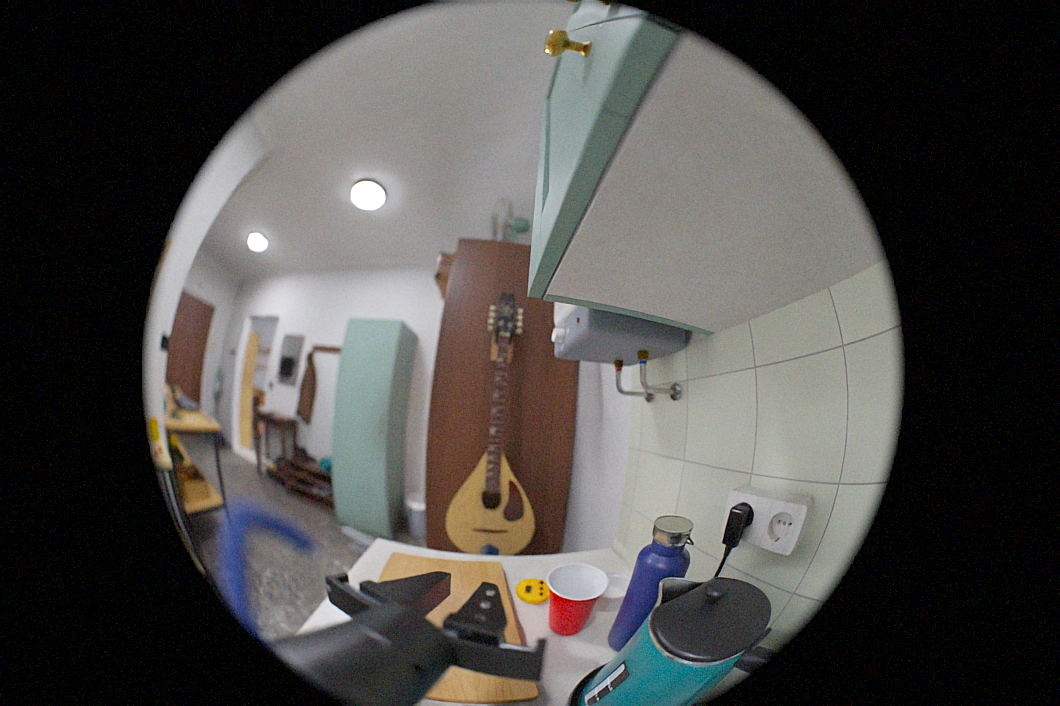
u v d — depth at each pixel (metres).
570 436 0.907
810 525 0.070
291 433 1.768
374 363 1.636
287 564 0.585
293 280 2.007
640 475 0.467
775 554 0.101
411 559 0.360
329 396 1.926
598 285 0.235
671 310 0.262
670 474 0.372
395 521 1.602
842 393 0.075
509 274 0.978
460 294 0.935
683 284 0.200
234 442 1.498
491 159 1.103
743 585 0.077
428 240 1.966
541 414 0.905
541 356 0.941
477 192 1.403
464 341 0.908
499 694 0.072
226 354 1.621
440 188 1.336
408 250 2.104
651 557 0.191
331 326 2.030
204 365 1.165
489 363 0.908
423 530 1.648
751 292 0.171
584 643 0.181
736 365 0.258
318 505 1.469
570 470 0.886
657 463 0.418
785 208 0.059
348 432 1.519
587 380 0.873
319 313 2.023
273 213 0.994
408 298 2.200
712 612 0.066
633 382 0.558
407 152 0.958
